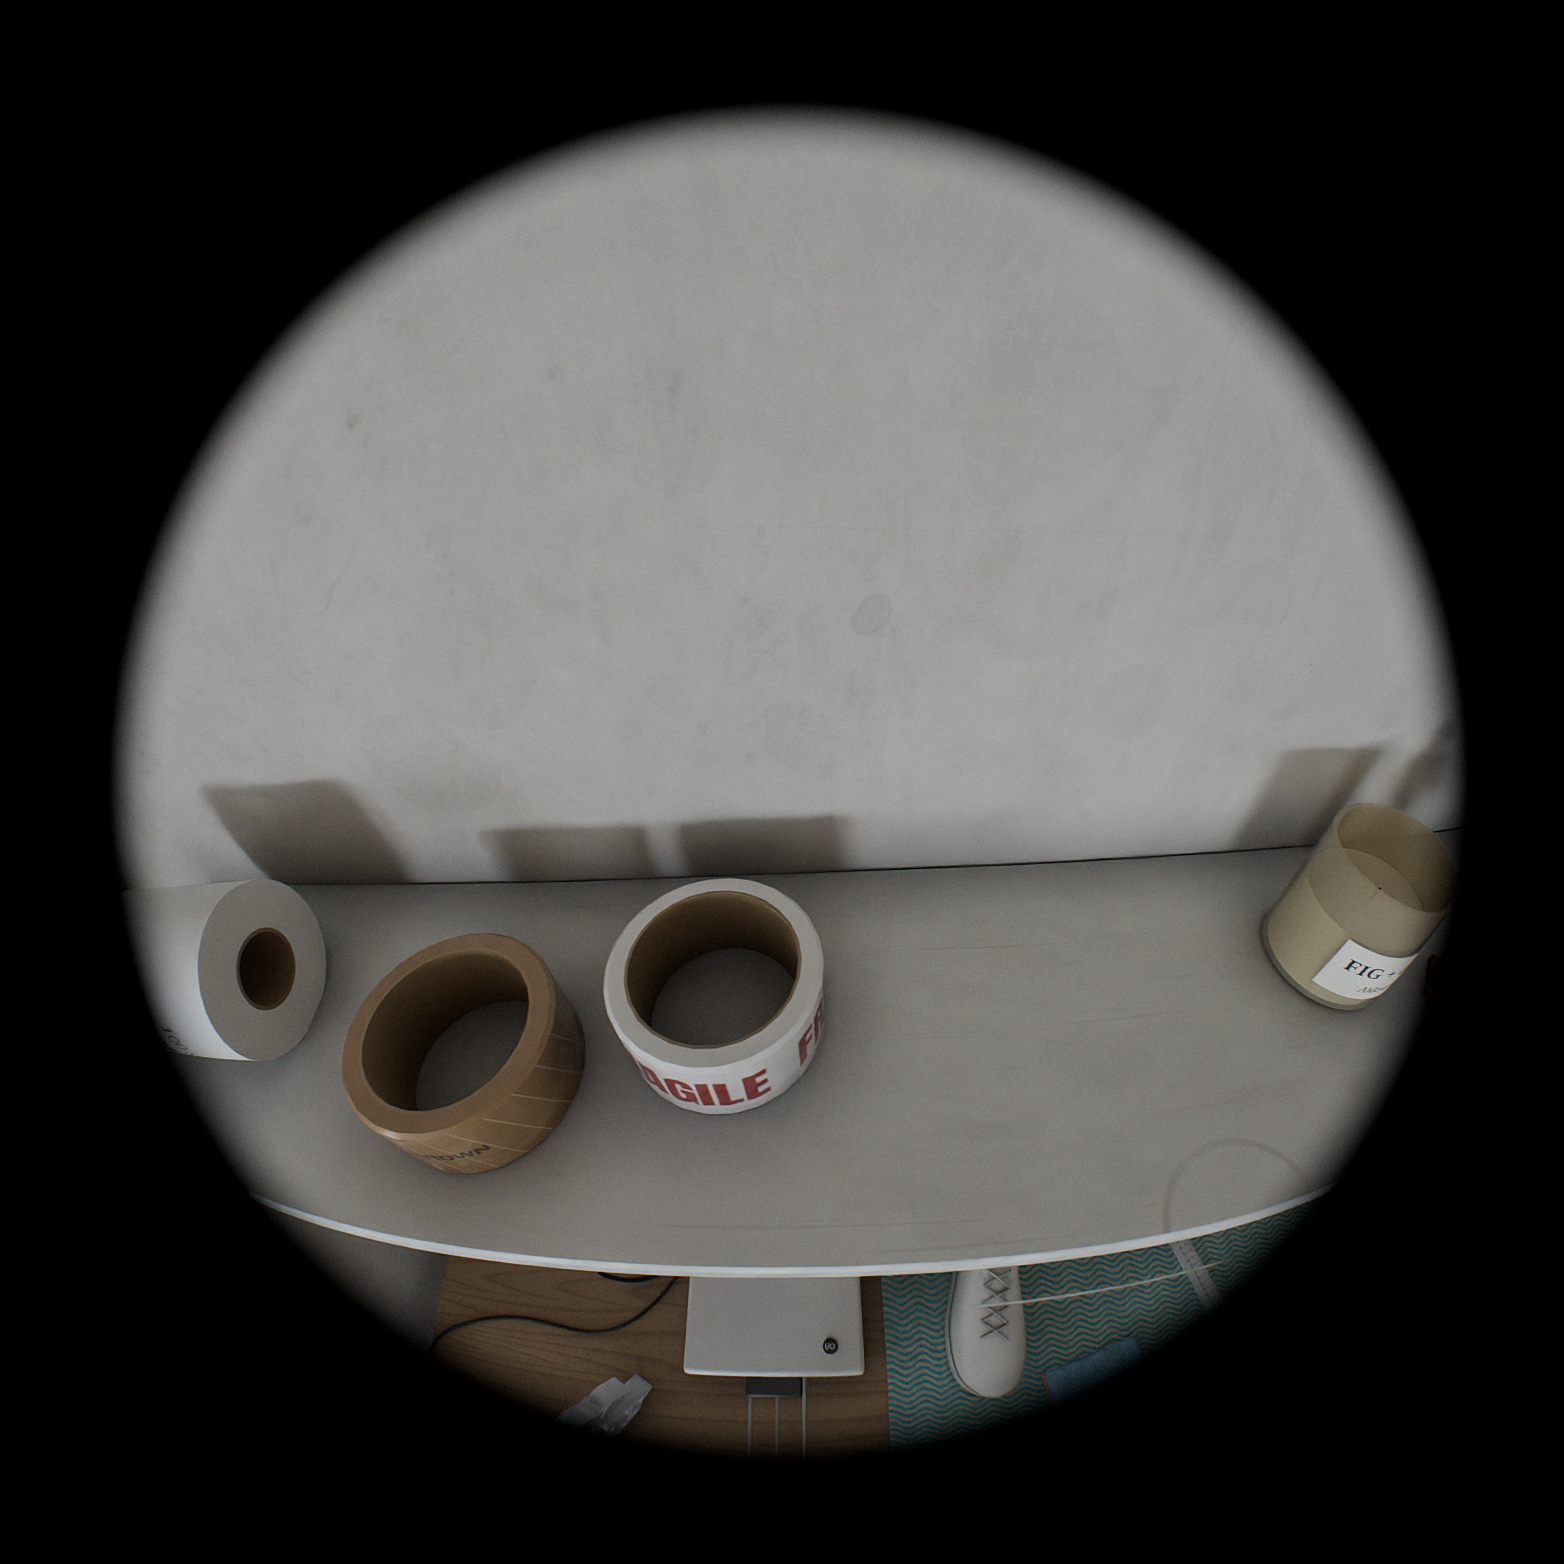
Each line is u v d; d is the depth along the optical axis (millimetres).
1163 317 170
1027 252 161
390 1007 253
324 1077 266
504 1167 237
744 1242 214
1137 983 285
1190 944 299
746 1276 214
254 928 261
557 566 231
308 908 302
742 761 298
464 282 164
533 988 251
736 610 244
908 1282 694
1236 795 314
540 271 164
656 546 226
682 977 306
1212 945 297
